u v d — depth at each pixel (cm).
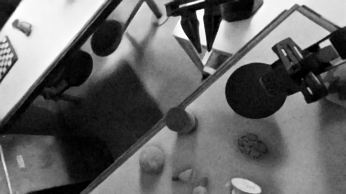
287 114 59.6
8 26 145.3
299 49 42.1
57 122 198.8
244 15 81.7
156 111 164.4
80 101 203.0
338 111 54.6
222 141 66.0
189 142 70.7
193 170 65.2
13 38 138.7
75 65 151.1
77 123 200.5
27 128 165.7
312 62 34.7
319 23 60.7
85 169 135.7
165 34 175.7
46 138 128.1
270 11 78.5
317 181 53.6
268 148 60.0
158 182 72.8
